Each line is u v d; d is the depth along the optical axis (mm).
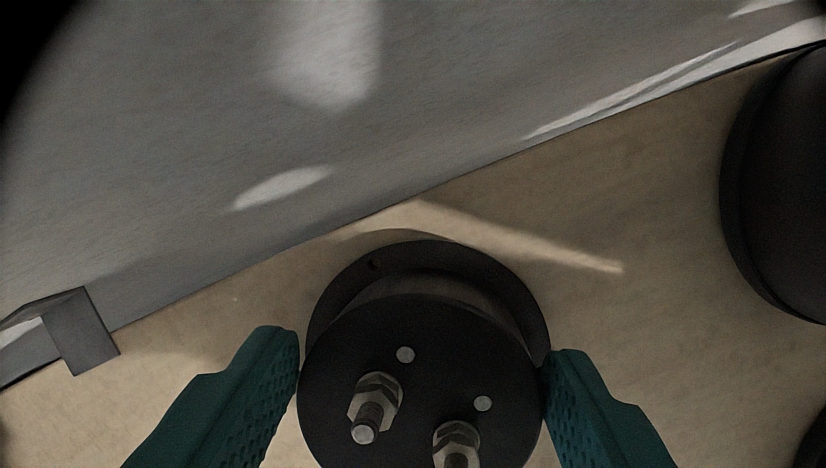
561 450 103
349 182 223
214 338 159
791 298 125
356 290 143
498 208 143
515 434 116
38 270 98
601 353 157
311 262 150
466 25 71
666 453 80
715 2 116
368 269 141
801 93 101
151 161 70
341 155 143
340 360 111
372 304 107
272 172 123
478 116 181
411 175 344
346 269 141
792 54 119
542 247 147
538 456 169
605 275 149
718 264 146
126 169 67
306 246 149
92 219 83
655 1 96
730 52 314
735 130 127
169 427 72
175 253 195
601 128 136
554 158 139
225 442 72
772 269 123
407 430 116
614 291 150
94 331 158
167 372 163
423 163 288
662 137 136
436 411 114
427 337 109
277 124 83
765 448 167
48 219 69
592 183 140
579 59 139
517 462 118
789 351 155
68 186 61
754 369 157
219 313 156
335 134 111
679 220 143
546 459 169
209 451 68
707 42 206
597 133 136
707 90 131
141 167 70
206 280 626
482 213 144
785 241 110
